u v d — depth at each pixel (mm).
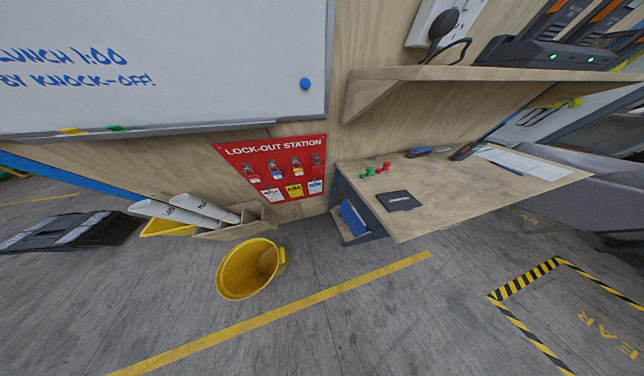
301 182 593
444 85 363
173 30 167
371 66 273
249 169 394
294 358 595
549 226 1139
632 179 797
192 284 804
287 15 181
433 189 409
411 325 677
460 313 713
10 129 202
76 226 850
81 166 287
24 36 145
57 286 792
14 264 883
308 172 538
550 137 1145
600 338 648
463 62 321
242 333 652
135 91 204
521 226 1137
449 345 627
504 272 866
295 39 203
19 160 247
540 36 204
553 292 786
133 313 705
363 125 409
